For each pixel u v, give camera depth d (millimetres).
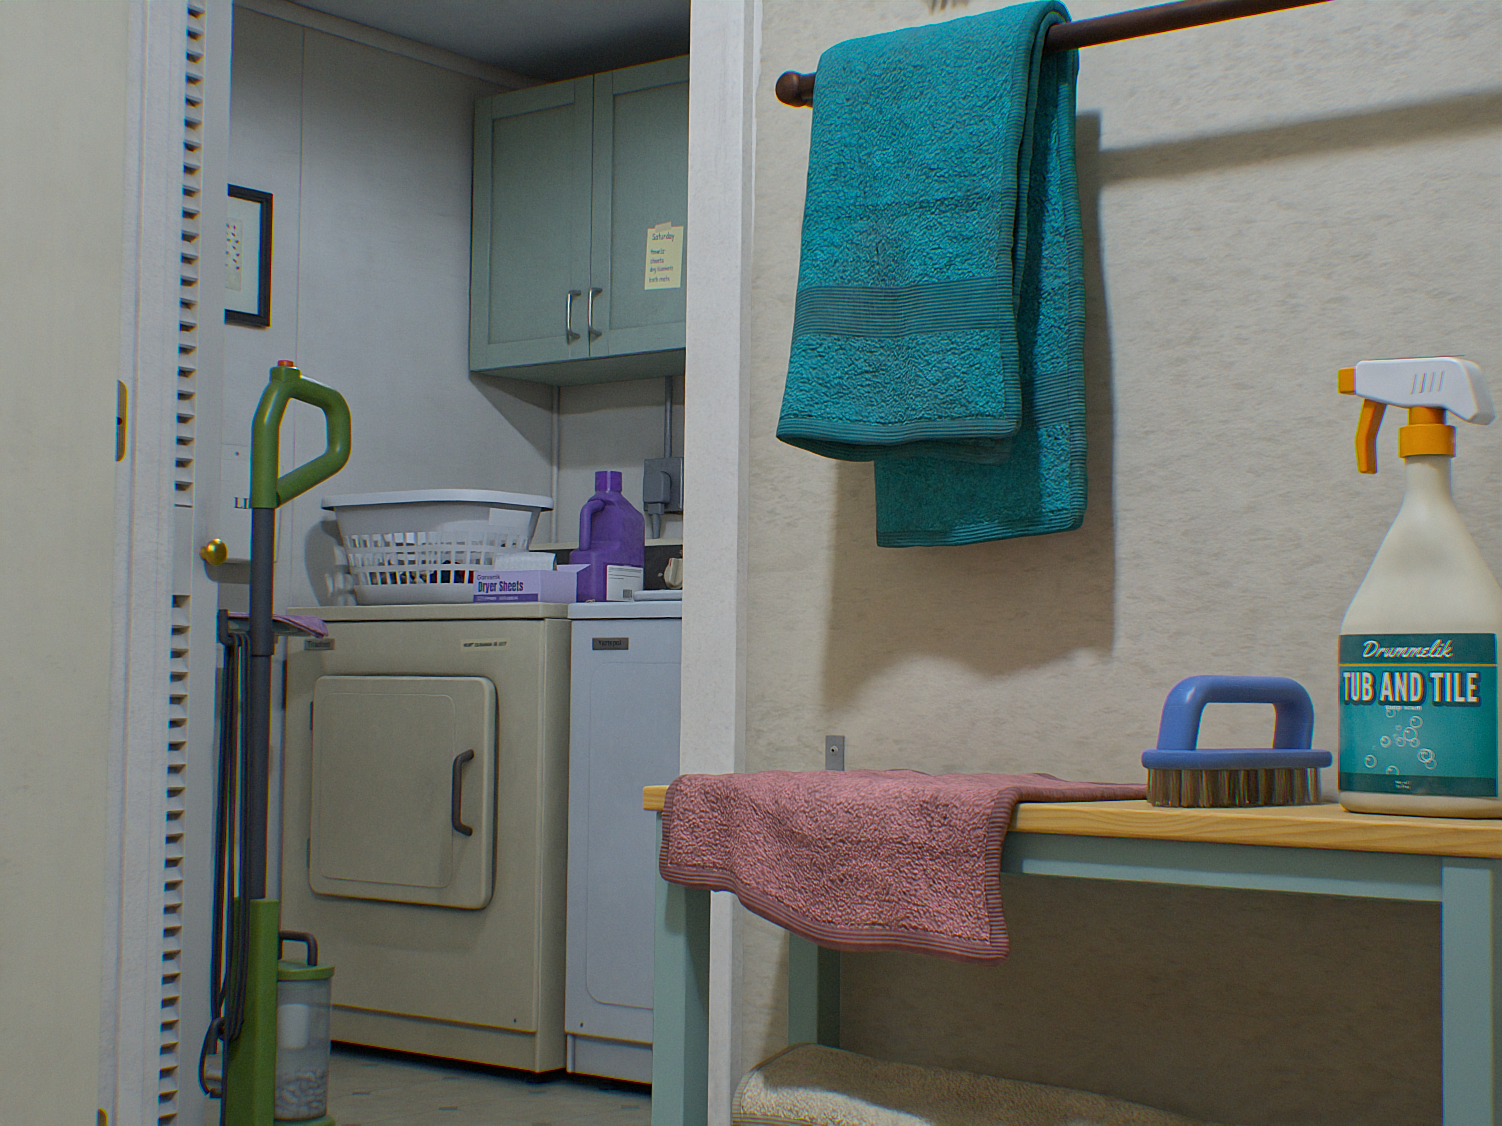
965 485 1705
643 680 4291
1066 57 1679
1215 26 1666
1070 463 1656
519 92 5238
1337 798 1578
